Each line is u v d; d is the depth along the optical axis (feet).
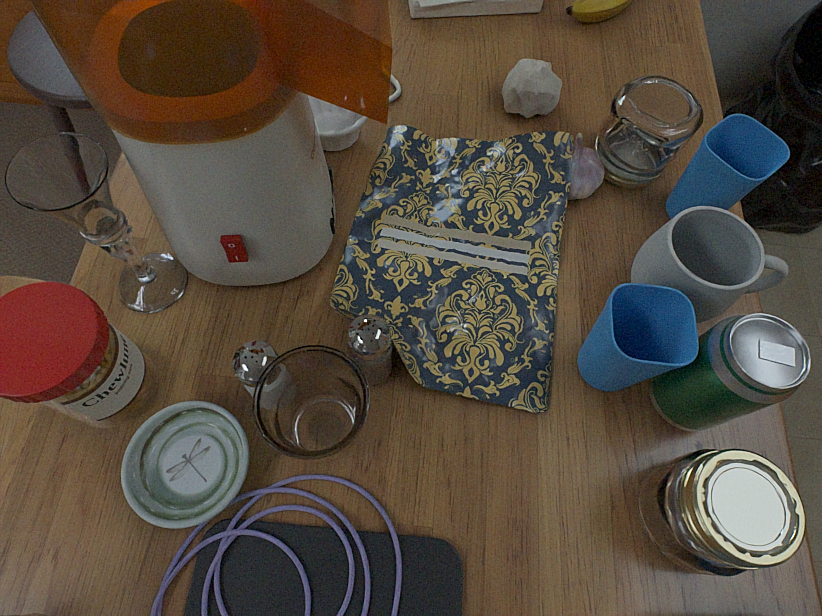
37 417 1.452
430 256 1.700
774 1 5.308
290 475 1.417
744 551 1.127
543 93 1.834
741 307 1.679
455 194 1.761
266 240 1.420
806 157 4.829
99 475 1.397
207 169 1.171
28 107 5.832
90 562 1.314
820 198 5.000
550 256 1.701
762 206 5.349
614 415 1.520
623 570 1.355
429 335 1.592
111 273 1.638
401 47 2.089
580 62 2.095
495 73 2.052
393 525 1.377
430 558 1.336
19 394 1.088
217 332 1.573
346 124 1.895
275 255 1.486
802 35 4.854
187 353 1.543
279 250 1.473
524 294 1.641
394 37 2.110
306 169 1.343
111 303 1.597
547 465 1.455
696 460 1.253
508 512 1.401
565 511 1.408
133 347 1.379
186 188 1.220
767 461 1.206
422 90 2.000
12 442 1.422
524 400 1.503
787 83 4.614
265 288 1.638
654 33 2.181
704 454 1.258
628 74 2.079
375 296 1.632
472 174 1.787
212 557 1.317
